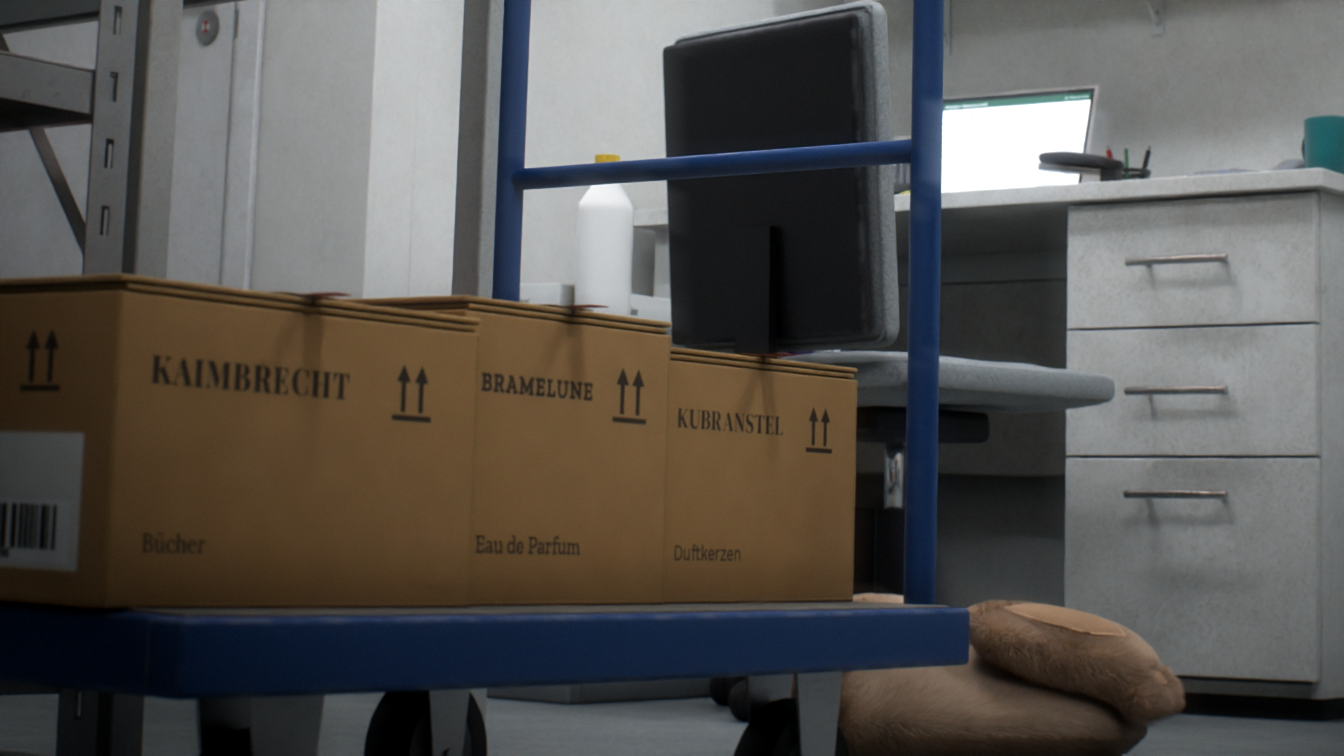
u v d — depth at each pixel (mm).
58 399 1440
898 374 3455
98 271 2045
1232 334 3857
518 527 1706
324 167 4117
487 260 2456
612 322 1804
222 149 4262
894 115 5073
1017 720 2731
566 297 3940
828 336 3495
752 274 3583
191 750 2790
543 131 4407
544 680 1596
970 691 2756
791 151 2146
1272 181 3835
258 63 4227
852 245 3464
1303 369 3783
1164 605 3853
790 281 3549
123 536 1410
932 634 1957
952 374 3494
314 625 1442
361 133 4081
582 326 1777
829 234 3498
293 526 1516
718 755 2968
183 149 4318
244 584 1481
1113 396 3722
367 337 1580
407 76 4145
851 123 3478
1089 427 3972
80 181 4461
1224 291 3876
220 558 1467
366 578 1562
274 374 1514
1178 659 3827
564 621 1616
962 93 4990
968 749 2725
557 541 1737
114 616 1396
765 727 1891
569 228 4442
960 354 4792
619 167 2247
